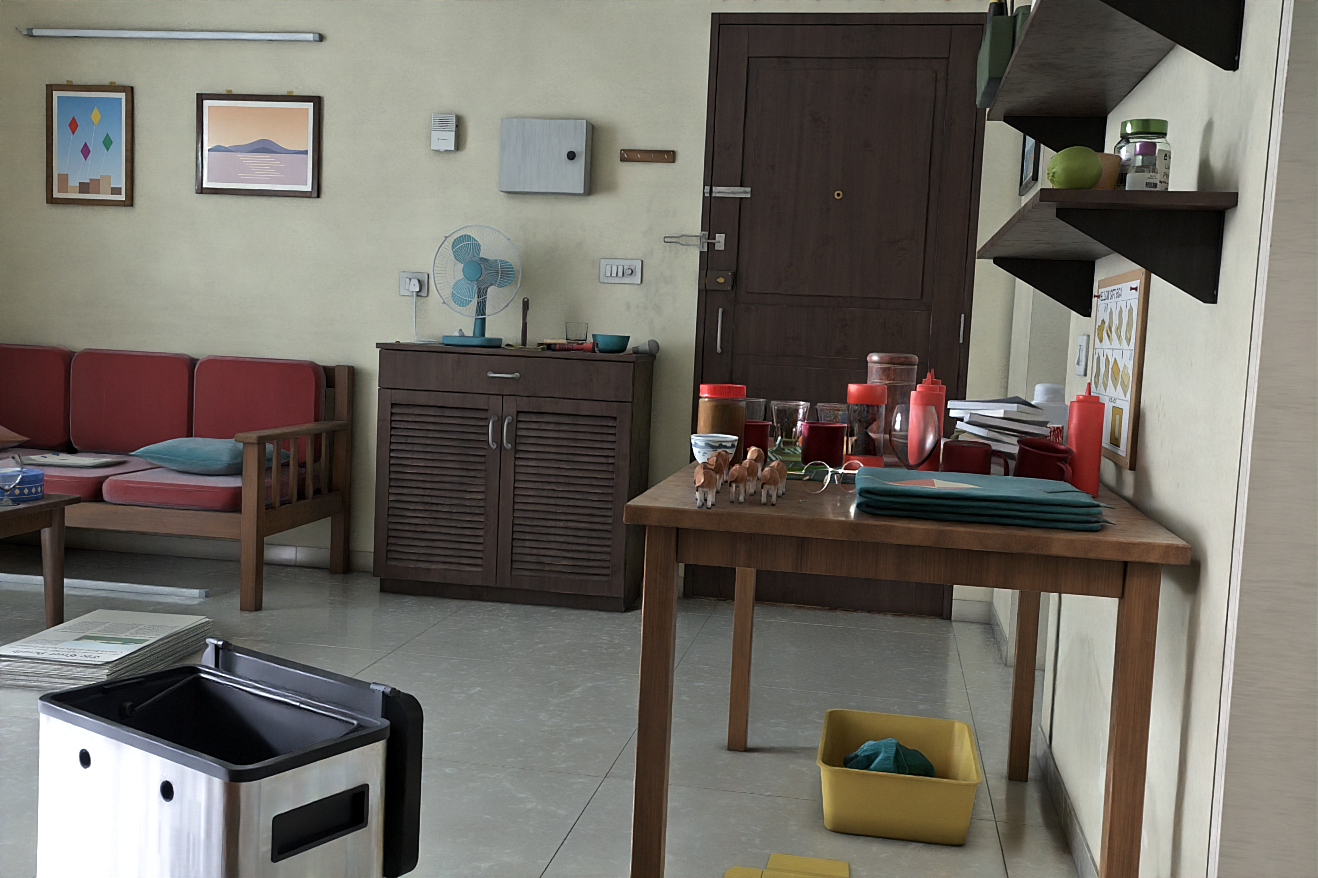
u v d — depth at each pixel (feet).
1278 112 4.812
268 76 15.995
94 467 14.641
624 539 14.373
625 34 15.171
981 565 5.696
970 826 8.668
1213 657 5.213
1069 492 6.250
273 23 15.931
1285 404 4.835
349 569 16.287
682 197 15.199
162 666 11.542
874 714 9.583
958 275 14.710
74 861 5.529
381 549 14.896
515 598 14.815
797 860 7.943
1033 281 8.992
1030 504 5.693
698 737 10.258
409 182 15.780
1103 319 8.147
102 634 11.564
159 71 16.244
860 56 14.718
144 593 14.488
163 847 5.157
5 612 13.355
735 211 15.104
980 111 14.532
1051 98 8.254
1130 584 5.552
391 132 15.771
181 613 13.623
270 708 5.915
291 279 16.149
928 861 8.054
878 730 9.574
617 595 14.437
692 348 15.316
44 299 16.769
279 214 16.110
